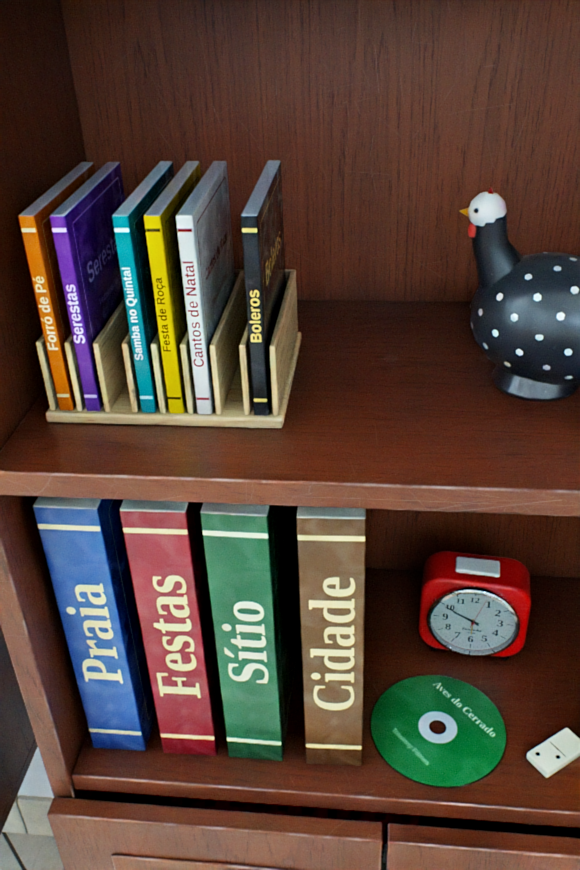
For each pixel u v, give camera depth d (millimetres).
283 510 666
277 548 639
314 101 673
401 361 658
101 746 741
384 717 759
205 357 560
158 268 528
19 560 607
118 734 729
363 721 758
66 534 610
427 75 654
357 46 648
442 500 522
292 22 644
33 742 1089
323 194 713
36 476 547
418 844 681
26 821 1304
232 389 613
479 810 686
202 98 681
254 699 685
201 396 576
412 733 743
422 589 783
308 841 694
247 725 704
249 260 519
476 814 690
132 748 738
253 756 726
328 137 687
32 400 621
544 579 905
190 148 704
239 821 703
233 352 623
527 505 517
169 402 582
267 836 697
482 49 640
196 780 713
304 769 718
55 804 723
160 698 697
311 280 756
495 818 690
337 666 654
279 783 707
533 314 556
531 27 628
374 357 665
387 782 705
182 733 719
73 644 673
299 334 688
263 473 536
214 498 541
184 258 523
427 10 630
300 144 692
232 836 702
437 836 686
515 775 706
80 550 617
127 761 731
